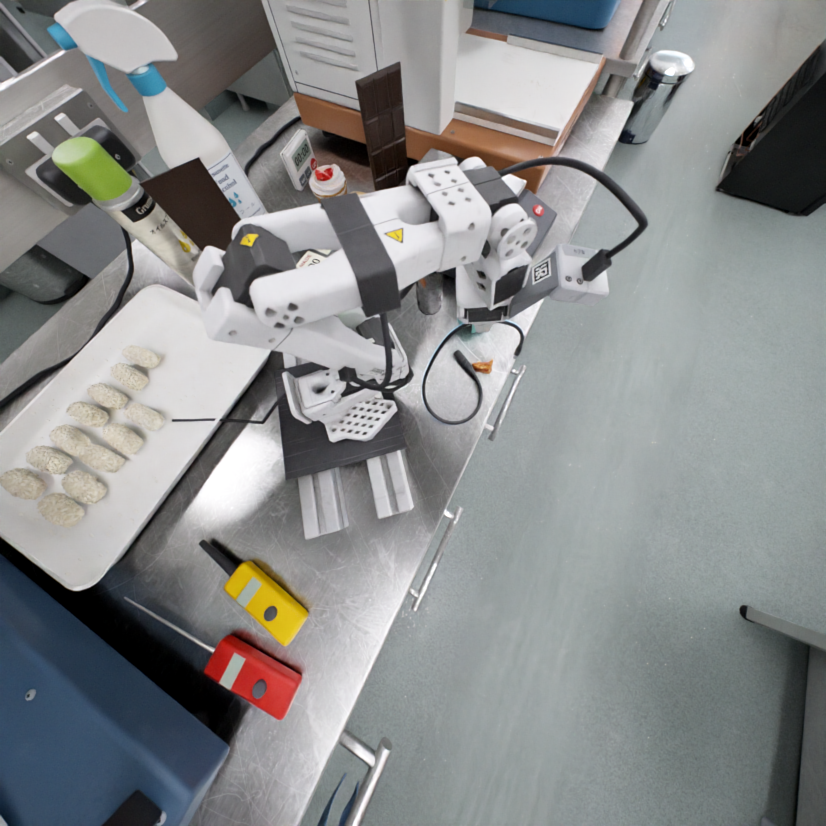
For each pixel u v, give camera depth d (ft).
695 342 4.452
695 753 2.919
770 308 4.615
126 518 1.201
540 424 4.093
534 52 1.809
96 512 1.212
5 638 0.878
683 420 4.054
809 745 2.761
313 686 1.002
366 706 3.116
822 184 4.758
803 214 5.152
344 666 1.018
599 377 4.306
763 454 3.869
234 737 0.963
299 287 0.429
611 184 0.511
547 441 4.010
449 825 2.800
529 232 0.530
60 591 1.122
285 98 5.962
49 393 1.319
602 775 2.885
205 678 1.018
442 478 1.222
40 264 4.598
